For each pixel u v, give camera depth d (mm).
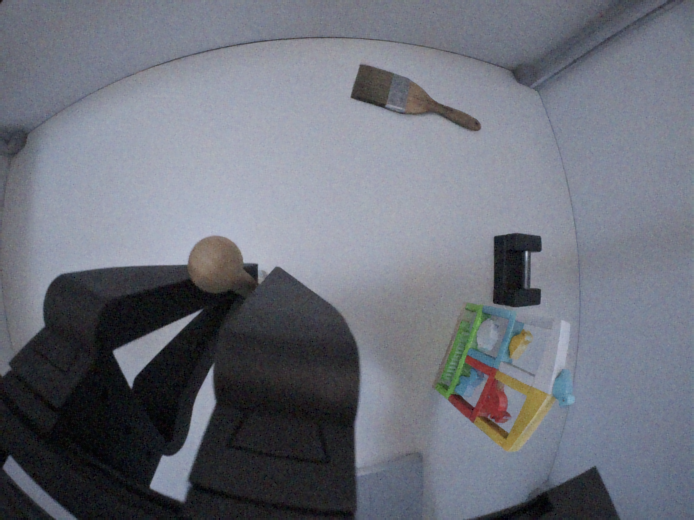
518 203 394
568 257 422
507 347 254
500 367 249
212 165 308
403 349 354
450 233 367
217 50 302
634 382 266
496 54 364
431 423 363
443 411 367
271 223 323
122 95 271
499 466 398
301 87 329
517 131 400
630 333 294
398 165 353
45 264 245
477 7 248
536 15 226
